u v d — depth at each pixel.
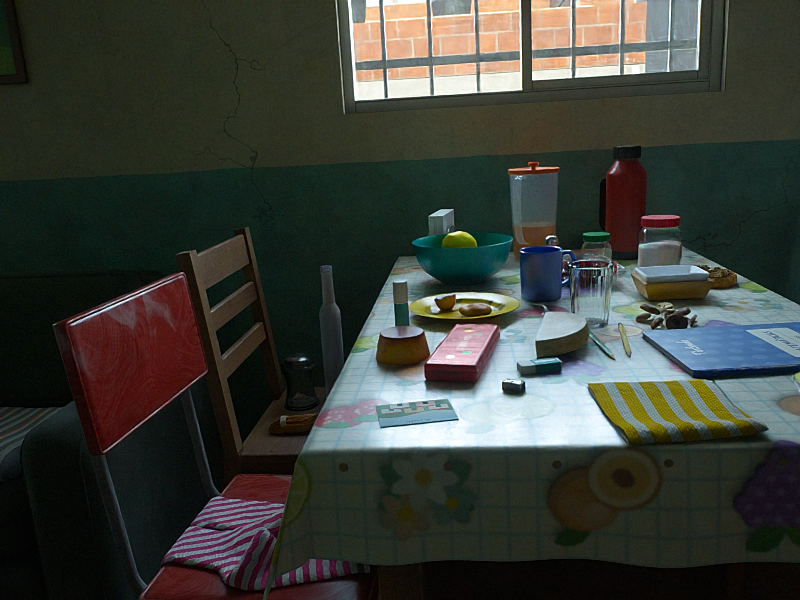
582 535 0.710
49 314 1.804
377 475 0.714
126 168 1.946
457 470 0.708
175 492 1.659
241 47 1.840
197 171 1.929
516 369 0.938
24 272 1.843
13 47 1.869
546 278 1.283
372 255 1.943
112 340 1.016
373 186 1.897
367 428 0.773
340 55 1.847
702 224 1.851
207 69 1.859
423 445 0.723
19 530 1.335
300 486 0.724
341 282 1.969
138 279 1.859
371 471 0.714
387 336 0.994
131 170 1.946
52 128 1.935
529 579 1.693
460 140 1.849
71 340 0.934
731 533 0.692
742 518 0.690
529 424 0.760
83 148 1.941
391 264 1.946
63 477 1.283
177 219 1.967
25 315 1.807
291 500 0.721
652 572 1.694
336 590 0.988
